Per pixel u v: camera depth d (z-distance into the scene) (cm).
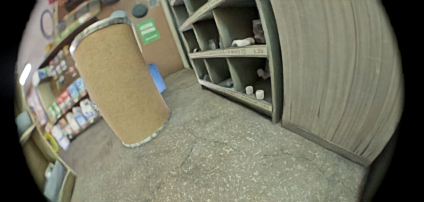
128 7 128.1
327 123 20.2
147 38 162.7
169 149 46.1
